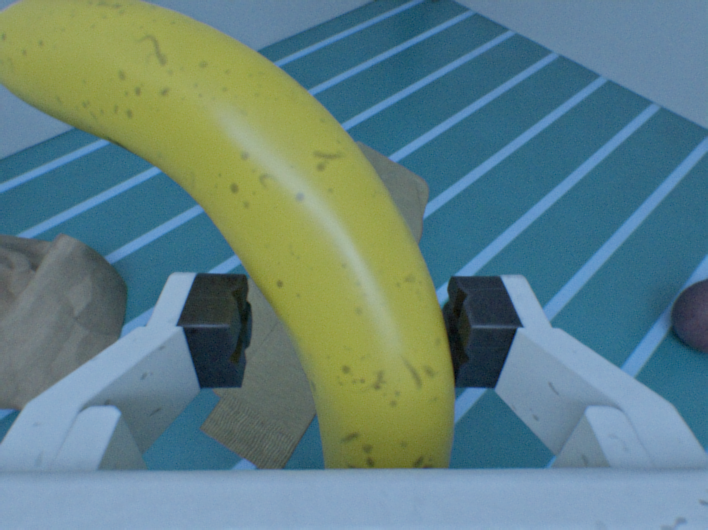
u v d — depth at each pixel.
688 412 0.337
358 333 0.077
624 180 0.476
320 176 0.077
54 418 0.062
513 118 0.527
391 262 0.078
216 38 0.084
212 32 0.085
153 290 0.376
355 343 0.078
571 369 0.071
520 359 0.081
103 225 0.412
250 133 0.078
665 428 0.063
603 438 0.061
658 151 0.505
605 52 0.567
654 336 0.372
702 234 0.438
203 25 0.086
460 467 0.308
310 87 0.544
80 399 0.064
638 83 0.558
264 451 0.306
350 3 0.642
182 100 0.080
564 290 0.394
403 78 0.563
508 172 0.475
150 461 0.302
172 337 0.076
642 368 0.355
